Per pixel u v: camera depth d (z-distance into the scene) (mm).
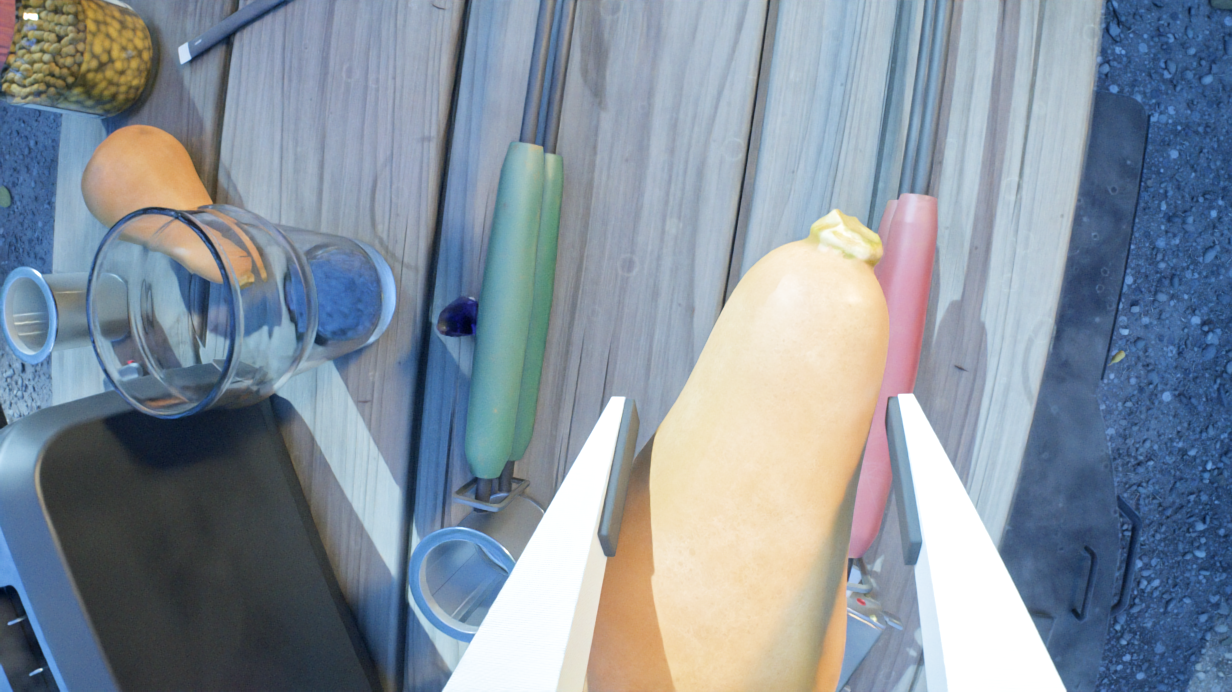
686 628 117
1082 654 879
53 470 261
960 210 314
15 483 249
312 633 367
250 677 318
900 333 273
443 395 386
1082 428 853
